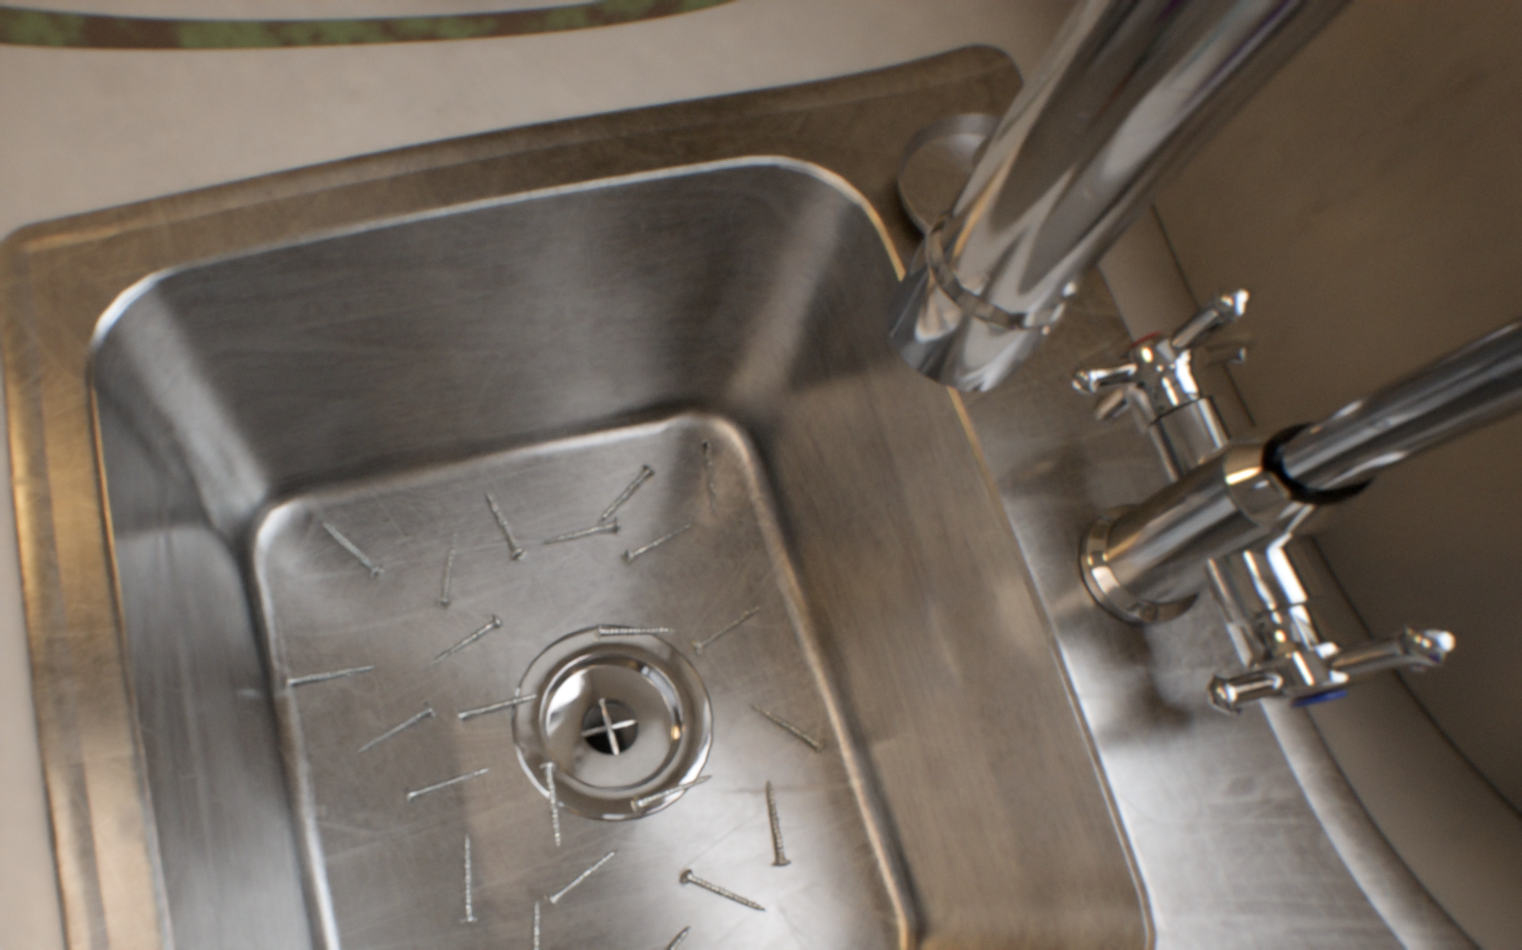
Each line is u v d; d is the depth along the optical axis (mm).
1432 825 347
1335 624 366
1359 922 335
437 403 529
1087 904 369
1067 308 133
